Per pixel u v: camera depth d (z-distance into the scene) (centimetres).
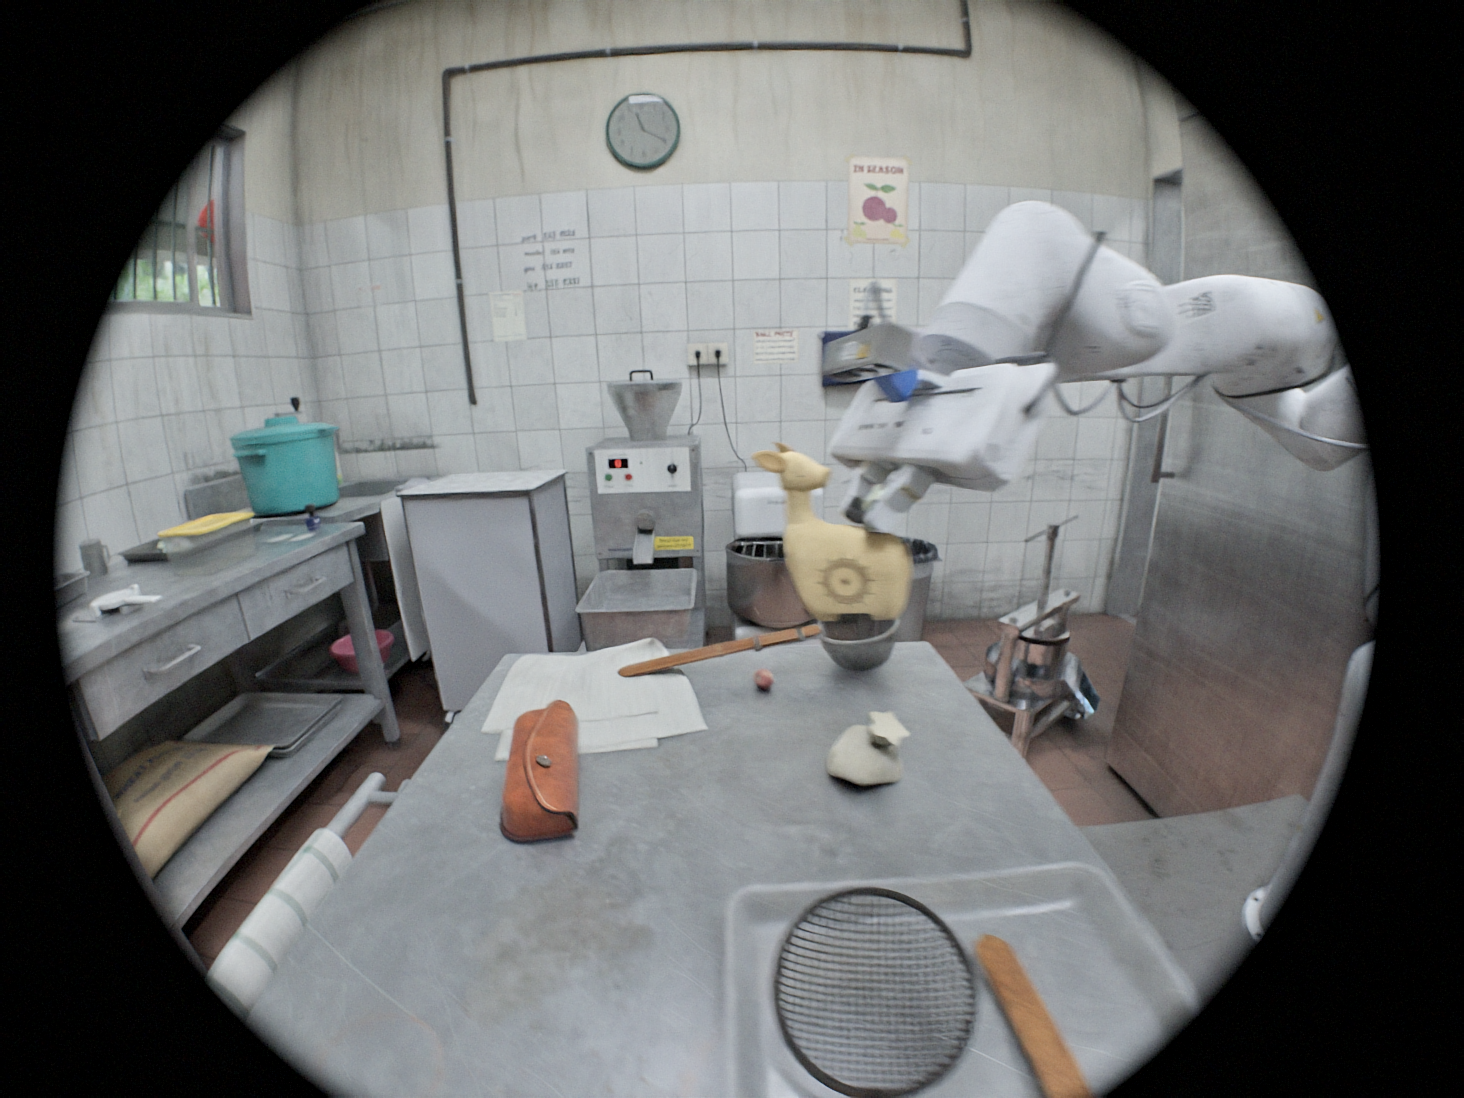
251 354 207.6
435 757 56.7
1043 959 33.0
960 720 60.4
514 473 210.0
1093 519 268.8
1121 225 228.7
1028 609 178.9
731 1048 27.3
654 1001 32.3
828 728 60.2
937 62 210.6
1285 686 101.3
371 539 217.4
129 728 148.3
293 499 179.9
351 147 219.0
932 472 38.7
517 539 179.9
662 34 208.3
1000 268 37.4
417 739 196.8
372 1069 26.8
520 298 239.8
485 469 261.8
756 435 257.4
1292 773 97.1
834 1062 28.2
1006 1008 29.3
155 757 125.3
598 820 48.0
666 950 35.9
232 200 191.6
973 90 213.7
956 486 36.3
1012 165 222.7
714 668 73.9
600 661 73.4
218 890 125.6
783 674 71.8
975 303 37.7
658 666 71.3
